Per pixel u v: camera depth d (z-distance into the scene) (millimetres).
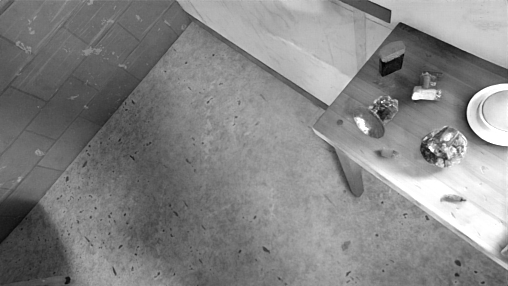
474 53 557
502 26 475
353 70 973
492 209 481
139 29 1874
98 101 1960
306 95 1613
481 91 525
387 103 534
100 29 1711
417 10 567
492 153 503
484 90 524
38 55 1568
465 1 481
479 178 498
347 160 783
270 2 984
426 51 589
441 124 542
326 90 1326
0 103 1577
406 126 560
